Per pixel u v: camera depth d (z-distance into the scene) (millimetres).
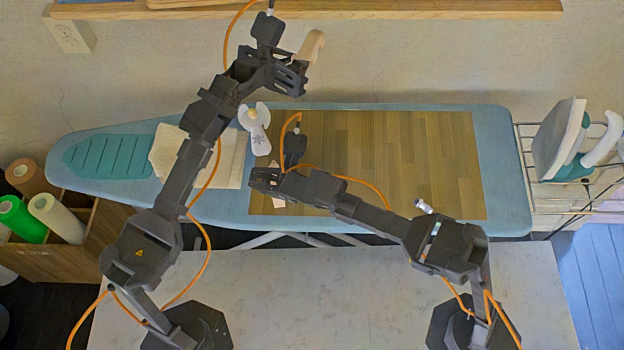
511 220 1083
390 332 1102
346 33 1153
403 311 1126
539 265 1170
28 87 1382
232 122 1258
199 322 1049
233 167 1183
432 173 1153
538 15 837
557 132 1020
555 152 1031
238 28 1154
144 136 1241
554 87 1284
